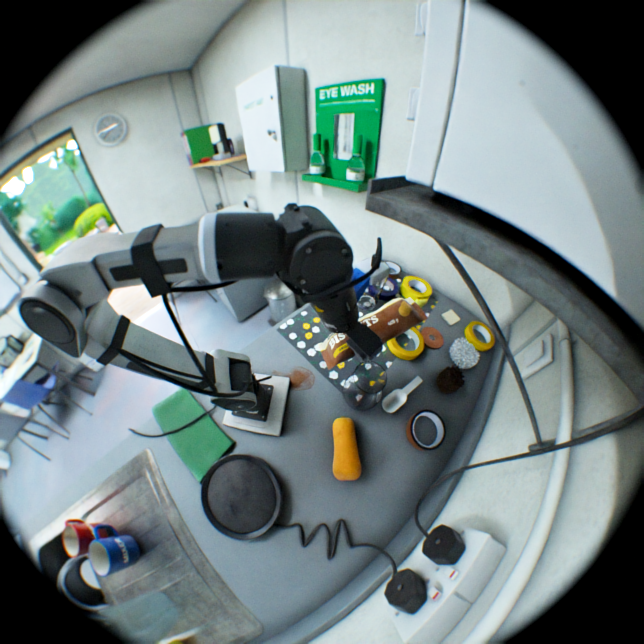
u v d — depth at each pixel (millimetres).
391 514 282
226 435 390
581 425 100
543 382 216
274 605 168
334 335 344
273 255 138
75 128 452
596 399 93
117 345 151
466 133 88
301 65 416
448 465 317
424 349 518
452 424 382
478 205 118
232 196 1556
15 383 489
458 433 367
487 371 456
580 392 124
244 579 201
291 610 162
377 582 169
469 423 367
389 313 319
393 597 98
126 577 141
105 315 149
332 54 332
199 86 811
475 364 474
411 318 314
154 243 109
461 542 115
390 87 337
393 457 355
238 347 1609
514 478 155
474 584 69
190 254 120
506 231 128
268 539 260
